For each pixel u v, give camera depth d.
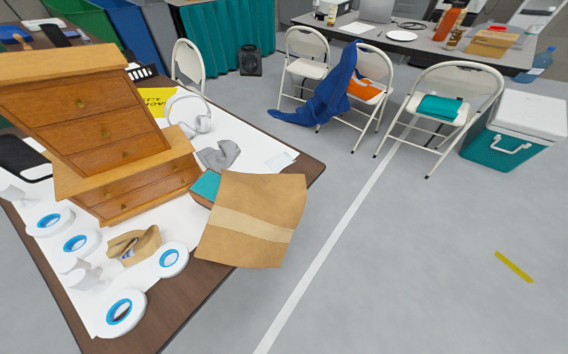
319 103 1.870
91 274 0.443
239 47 2.713
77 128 0.414
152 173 0.539
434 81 1.387
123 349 0.417
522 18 2.421
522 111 1.632
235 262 0.515
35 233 0.542
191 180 0.632
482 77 1.237
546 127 1.502
